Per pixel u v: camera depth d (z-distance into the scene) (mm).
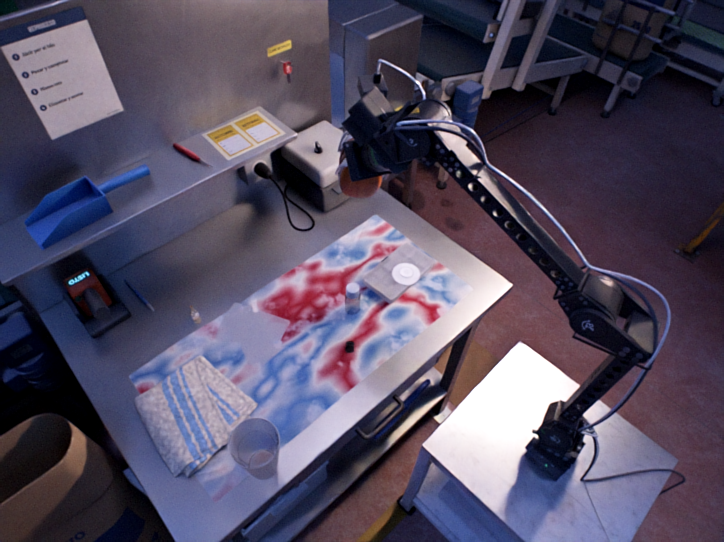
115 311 1129
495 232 2514
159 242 1271
